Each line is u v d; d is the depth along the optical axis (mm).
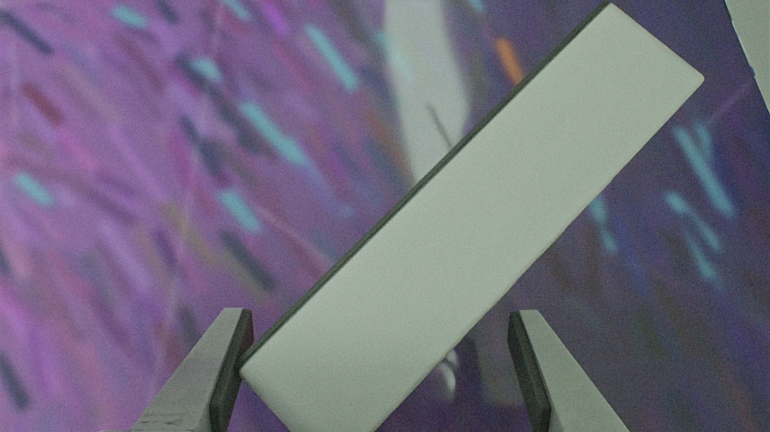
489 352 187
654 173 200
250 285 193
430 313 128
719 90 207
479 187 135
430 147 203
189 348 188
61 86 210
